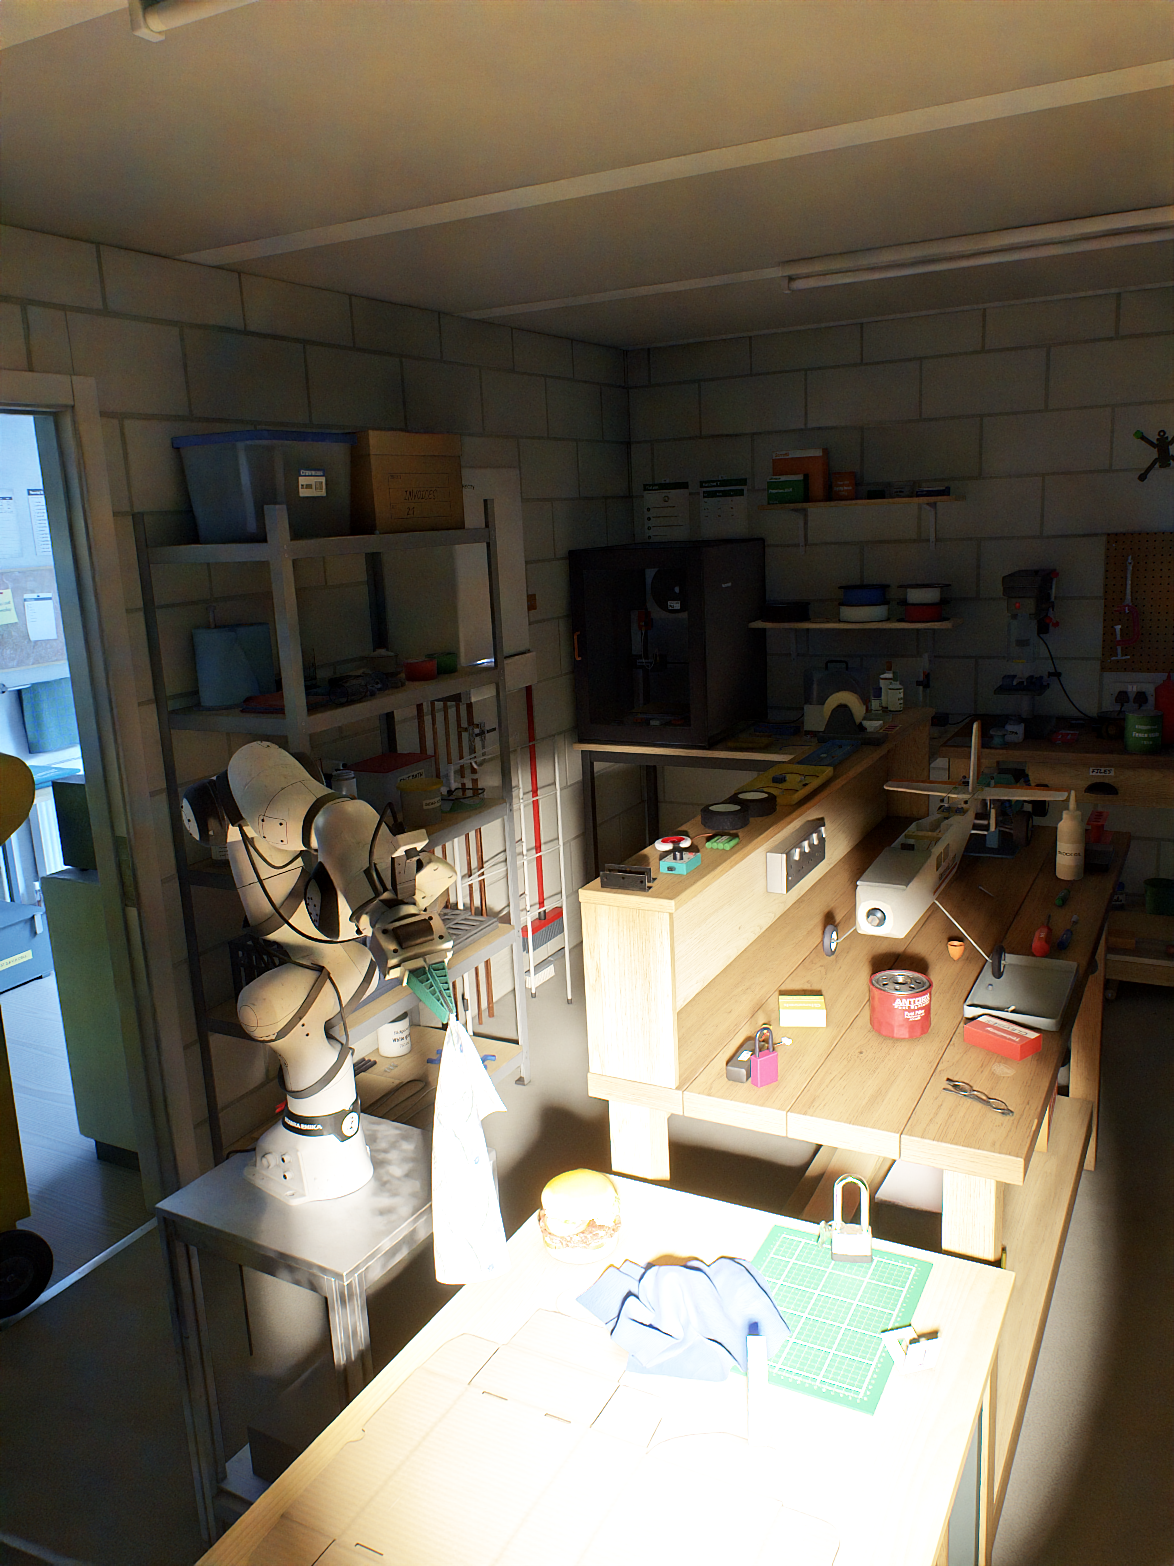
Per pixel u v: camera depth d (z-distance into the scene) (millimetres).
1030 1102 1724
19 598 5435
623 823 5325
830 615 4908
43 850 5531
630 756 4750
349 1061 1966
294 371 3327
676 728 4592
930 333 4498
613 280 3497
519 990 3722
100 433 2760
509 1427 1346
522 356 4356
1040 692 4182
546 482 4562
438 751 3927
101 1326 2743
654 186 2491
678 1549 1178
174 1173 3116
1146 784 3915
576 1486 1260
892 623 4577
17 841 5514
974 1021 1930
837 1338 1461
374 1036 3829
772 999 2124
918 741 3217
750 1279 1532
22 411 2644
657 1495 1243
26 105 1843
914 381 4561
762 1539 1185
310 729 2806
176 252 2869
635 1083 1844
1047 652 4547
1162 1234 2884
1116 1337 2544
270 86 1814
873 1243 1649
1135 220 2934
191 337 2997
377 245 2901
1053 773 4044
